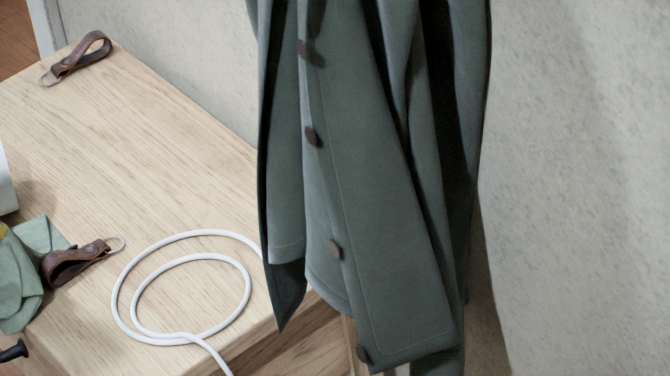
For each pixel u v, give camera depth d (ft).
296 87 5.505
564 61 5.171
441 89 5.678
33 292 6.406
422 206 5.614
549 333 5.843
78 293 6.543
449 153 5.789
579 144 5.273
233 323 6.272
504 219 5.796
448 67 5.614
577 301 5.623
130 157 7.137
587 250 5.461
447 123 5.735
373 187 5.420
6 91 7.661
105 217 6.865
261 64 5.437
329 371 6.663
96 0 7.980
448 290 5.746
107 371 6.193
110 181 7.037
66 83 7.629
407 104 5.496
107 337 6.329
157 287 6.493
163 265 6.551
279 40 5.434
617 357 5.557
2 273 6.410
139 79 7.557
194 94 7.484
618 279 5.382
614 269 5.379
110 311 6.435
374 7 5.388
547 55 5.230
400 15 5.233
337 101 5.318
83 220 6.874
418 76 5.426
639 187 5.108
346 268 5.537
